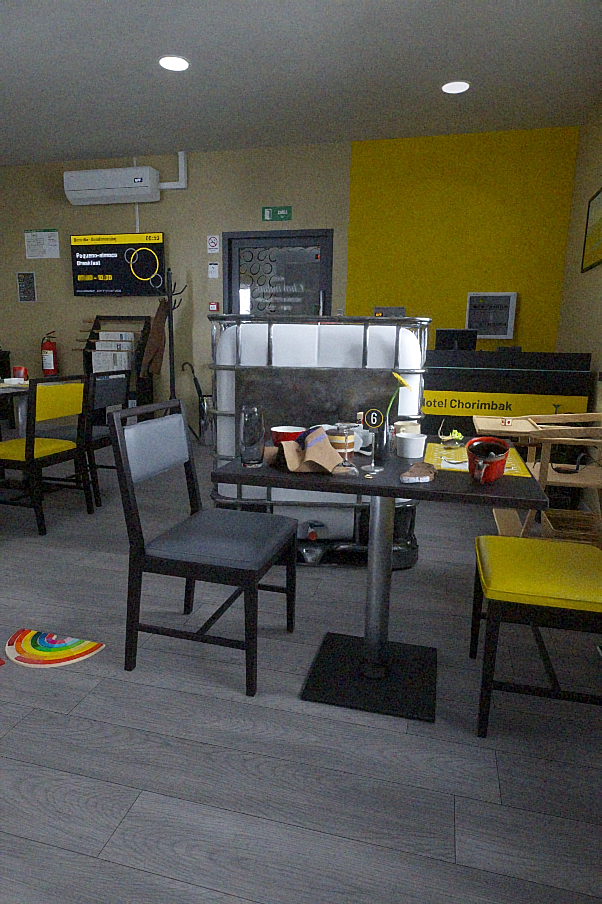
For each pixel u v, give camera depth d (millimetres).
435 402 3783
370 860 1191
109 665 1880
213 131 4888
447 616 2255
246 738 1548
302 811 1312
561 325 4785
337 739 1550
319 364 2539
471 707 1696
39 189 5939
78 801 1329
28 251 6111
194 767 1440
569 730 1602
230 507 2703
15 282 6228
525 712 1677
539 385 3602
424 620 2220
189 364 5594
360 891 1124
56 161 5807
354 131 4831
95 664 1884
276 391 2537
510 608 1478
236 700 1710
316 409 2545
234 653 1964
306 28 3244
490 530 3298
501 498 1251
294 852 1206
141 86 4033
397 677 1810
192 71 3793
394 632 2125
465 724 1620
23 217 6050
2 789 1360
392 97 4144
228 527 1884
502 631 2146
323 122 4643
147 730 1573
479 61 3591
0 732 1555
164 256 5664
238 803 1331
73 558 2777
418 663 1891
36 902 1091
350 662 1890
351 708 1682
